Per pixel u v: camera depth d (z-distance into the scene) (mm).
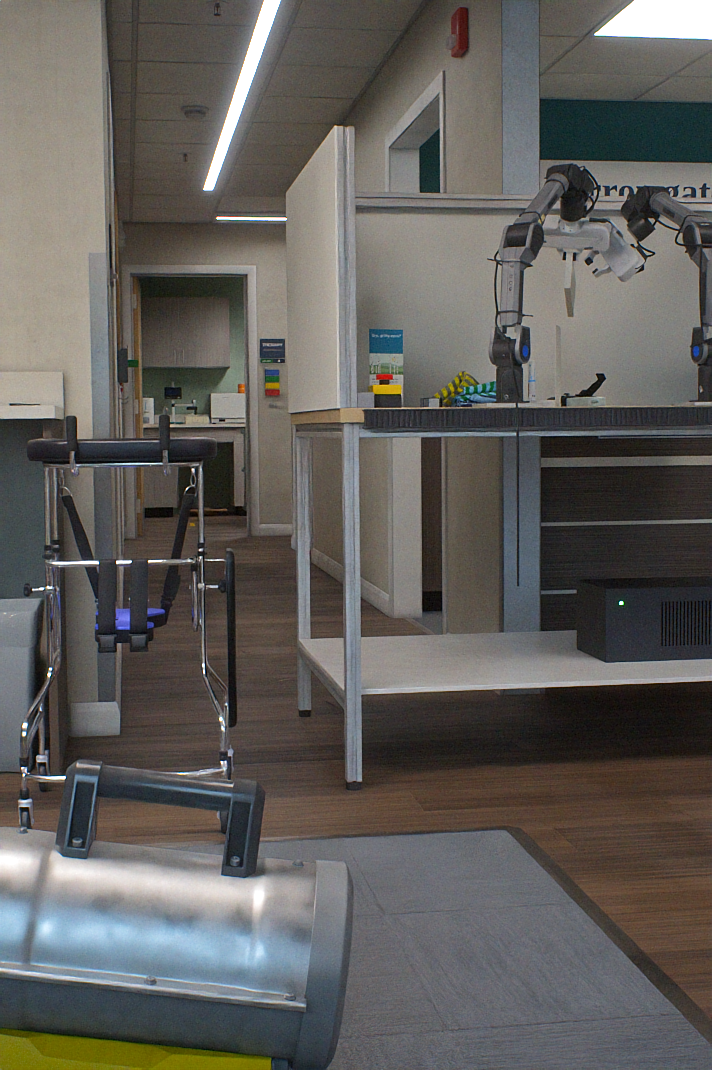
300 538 4269
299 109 7402
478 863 2843
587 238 3794
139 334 11836
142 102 7211
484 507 4830
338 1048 2000
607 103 7249
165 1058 1635
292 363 4166
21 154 3947
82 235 3985
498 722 4200
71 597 4042
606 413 3424
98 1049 1638
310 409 3807
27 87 3939
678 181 7307
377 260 4299
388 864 2842
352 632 3409
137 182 9530
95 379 4013
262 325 11541
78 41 3950
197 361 14453
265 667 5212
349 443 3372
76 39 3949
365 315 4304
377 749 3862
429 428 3407
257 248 11496
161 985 1599
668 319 4453
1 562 4008
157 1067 1630
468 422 3375
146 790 1699
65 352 3998
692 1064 1939
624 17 5802
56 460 3035
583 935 2435
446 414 3363
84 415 4016
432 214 4316
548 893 2656
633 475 4783
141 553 10114
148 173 9202
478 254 4346
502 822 3136
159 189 9814
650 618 3816
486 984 2224
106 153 4740
